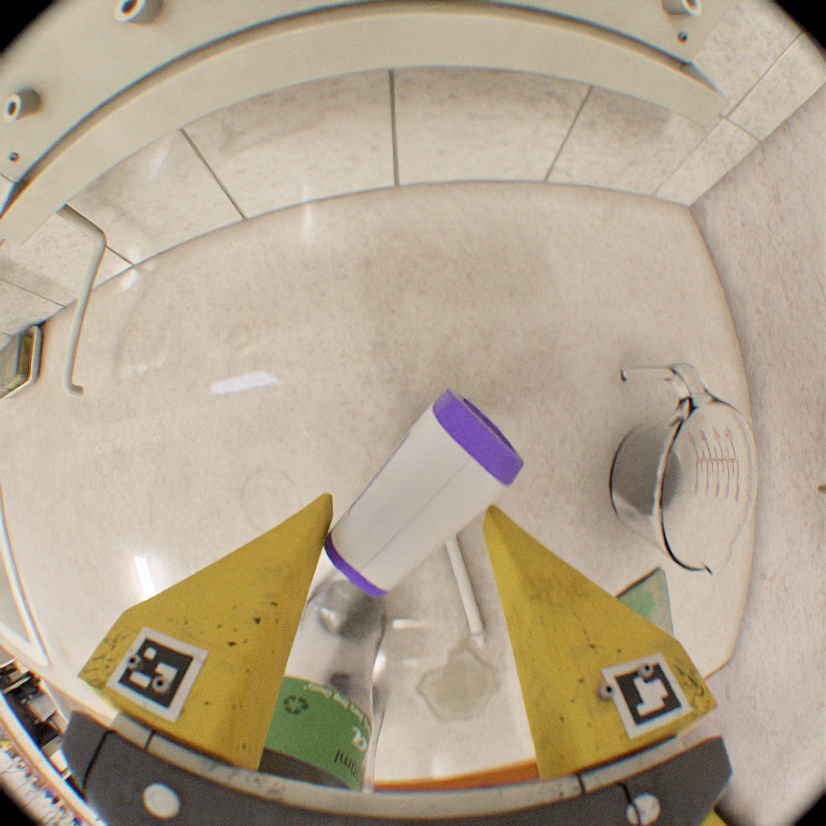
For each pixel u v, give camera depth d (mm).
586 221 263
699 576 242
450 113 177
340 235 259
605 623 63
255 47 67
